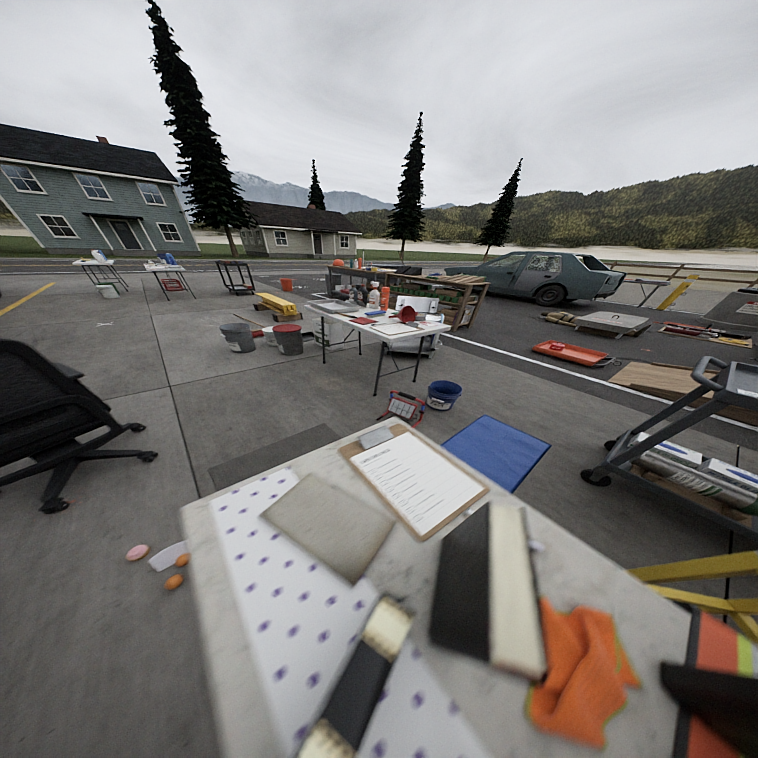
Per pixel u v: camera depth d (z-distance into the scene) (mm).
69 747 584
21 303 4305
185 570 906
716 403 842
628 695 296
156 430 1565
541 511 1166
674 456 1207
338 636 330
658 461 1094
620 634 343
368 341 3201
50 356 2465
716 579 942
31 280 6497
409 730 268
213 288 6410
